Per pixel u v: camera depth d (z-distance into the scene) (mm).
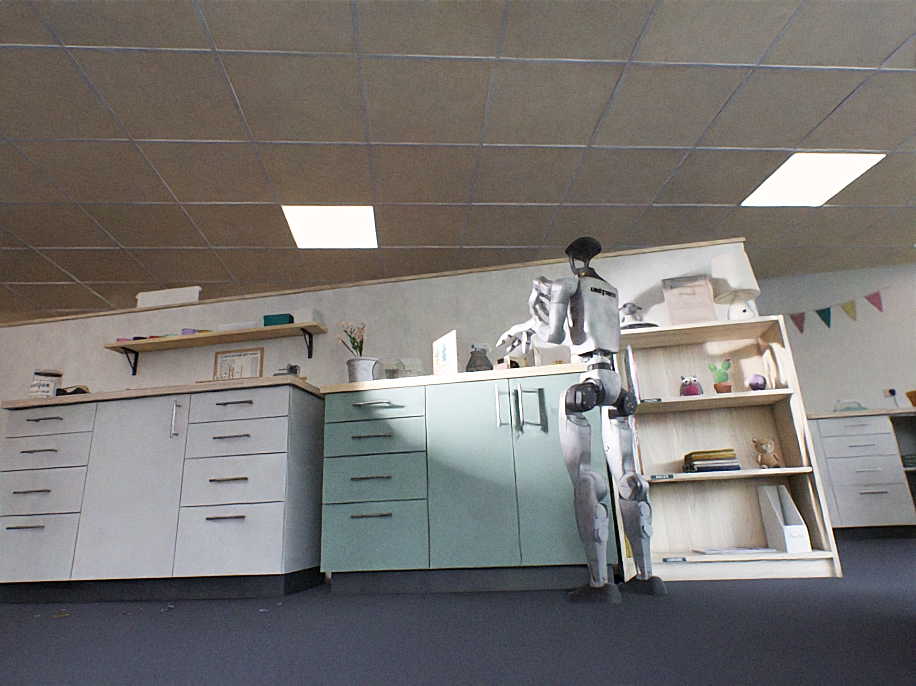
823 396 4834
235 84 2646
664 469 2610
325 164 3267
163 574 2336
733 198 3823
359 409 2408
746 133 3157
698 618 1463
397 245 4273
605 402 2035
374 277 4819
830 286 5087
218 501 2384
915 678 904
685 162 3399
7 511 2555
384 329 3098
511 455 2236
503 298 3023
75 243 4031
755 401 2516
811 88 2833
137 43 2399
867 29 2490
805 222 4195
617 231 4208
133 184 3375
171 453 2489
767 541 2449
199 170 3271
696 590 1949
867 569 2316
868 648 1097
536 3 2293
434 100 2803
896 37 2541
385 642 1346
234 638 1478
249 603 2133
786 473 2337
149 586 2404
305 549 2475
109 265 4386
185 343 3224
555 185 3579
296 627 1594
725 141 3218
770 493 2473
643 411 2648
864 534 4018
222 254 4292
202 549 2336
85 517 2476
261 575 2330
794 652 1092
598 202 3799
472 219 3946
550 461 2201
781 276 5181
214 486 2407
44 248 4070
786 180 3619
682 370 2724
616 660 1092
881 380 4787
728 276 2612
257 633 1532
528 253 4501
